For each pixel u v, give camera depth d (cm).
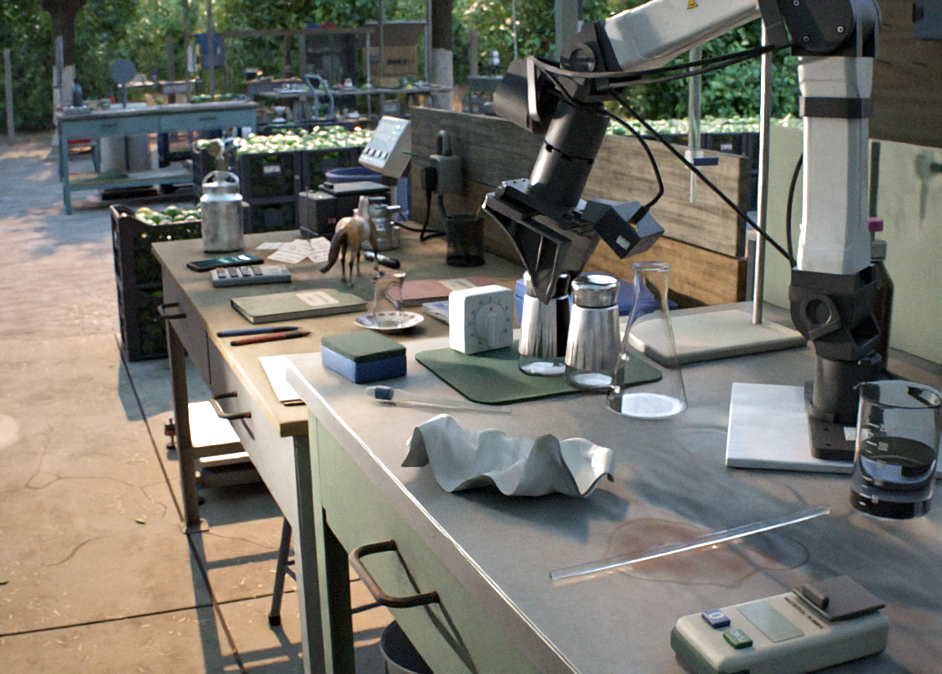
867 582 71.2
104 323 483.6
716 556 76.3
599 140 110.4
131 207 844.5
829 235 94.5
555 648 65.0
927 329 121.7
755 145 780.0
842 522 80.9
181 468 269.4
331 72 1607.5
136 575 249.1
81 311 506.7
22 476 307.0
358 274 218.7
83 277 584.3
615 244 108.4
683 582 72.7
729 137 782.7
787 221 102.3
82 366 417.8
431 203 270.4
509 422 104.8
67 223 774.0
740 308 148.1
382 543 100.6
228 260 230.8
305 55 1588.1
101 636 220.9
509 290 127.4
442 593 89.9
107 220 782.3
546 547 78.5
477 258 232.5
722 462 93.8
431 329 177.7
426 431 88.1
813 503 84.6
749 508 84.2
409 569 97.8
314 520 141.6
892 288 114.9
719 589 71.5
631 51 102.4
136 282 426.5
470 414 107.2
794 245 143.5
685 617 63.1
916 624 65.3
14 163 1245.6
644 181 177.5
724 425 102.9
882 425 79.4
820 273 95.1
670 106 1456.8
